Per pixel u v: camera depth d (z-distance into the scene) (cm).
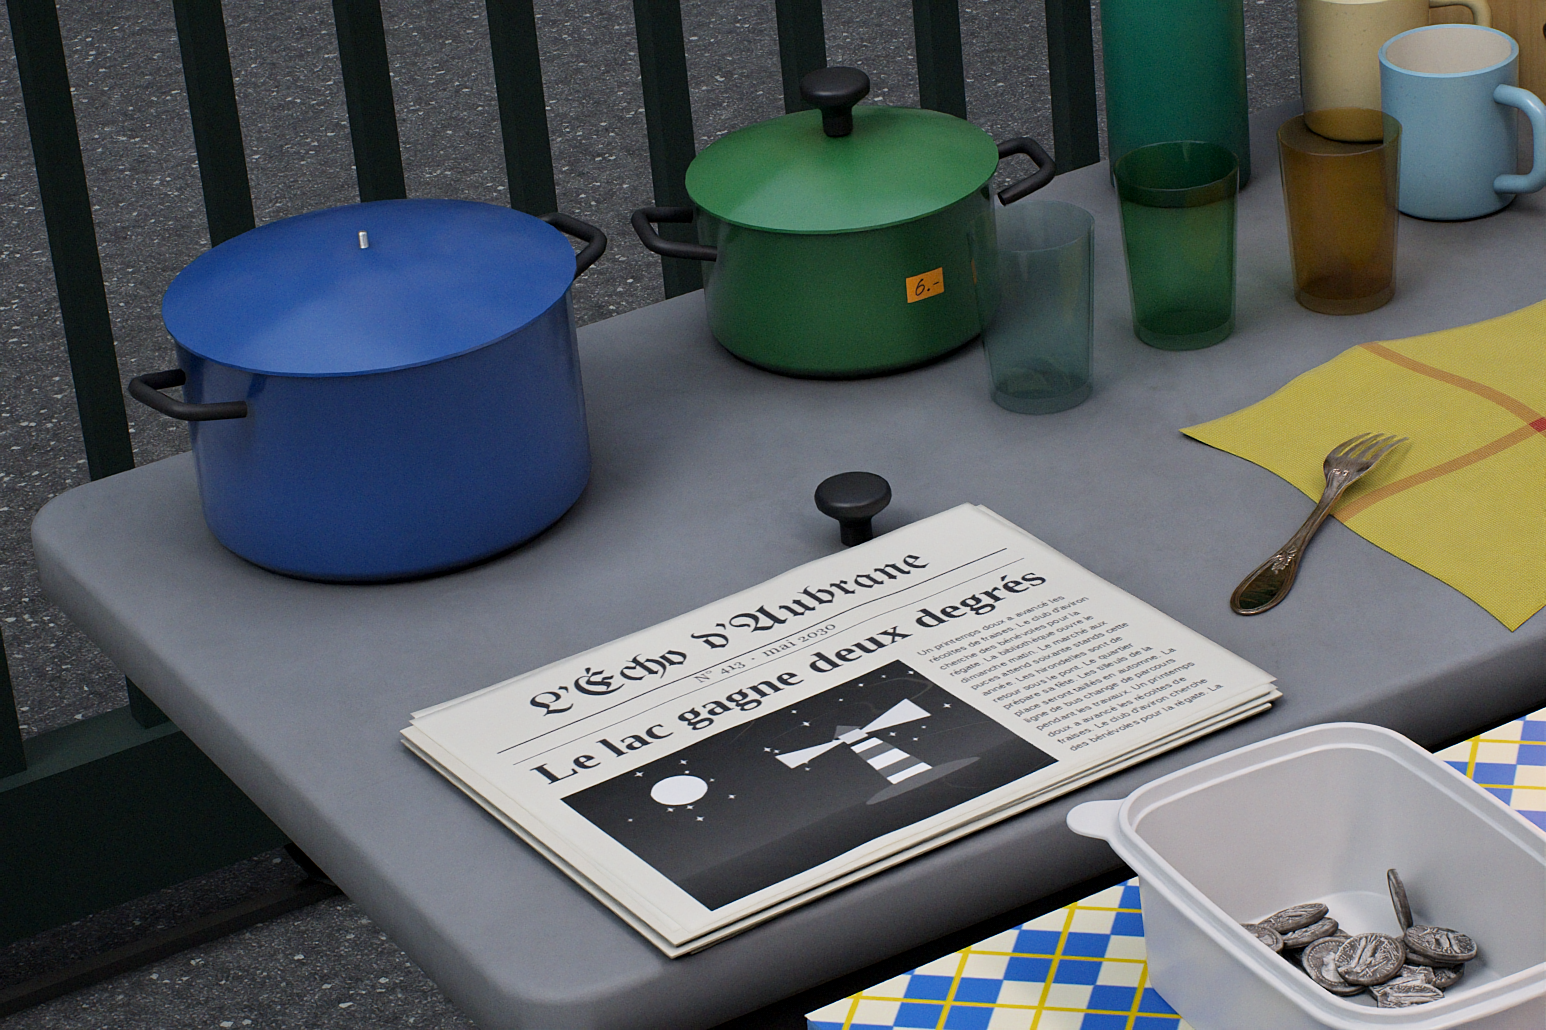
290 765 214.3
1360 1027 152.2
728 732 211.2
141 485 241.9
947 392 243.0
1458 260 251.8
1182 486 231.0
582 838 204.2
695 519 232.7
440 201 239.7
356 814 209.8
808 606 221.3
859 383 244.9
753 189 243.8
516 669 220.5
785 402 243.7
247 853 338.3
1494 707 215.2
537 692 216.3
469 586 228.5
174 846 334.9
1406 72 252.9
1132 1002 166.1
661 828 204.4
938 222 242.3
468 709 215.5
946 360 246.5
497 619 225.1
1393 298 248.2
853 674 215.1
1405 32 257.9
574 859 202.8
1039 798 204.5
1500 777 177.6
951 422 239.8
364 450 225.3
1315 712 210.2
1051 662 214.4
